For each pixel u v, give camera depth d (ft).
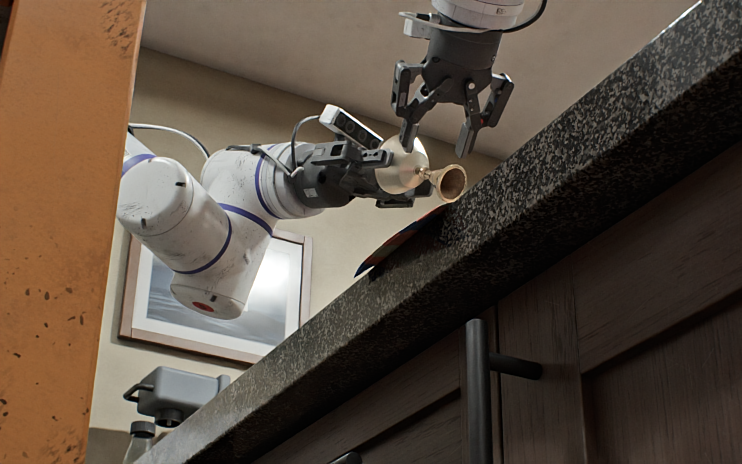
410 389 2.419
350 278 8.365
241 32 8.187
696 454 1.661
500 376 2.143
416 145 4.502
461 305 2.258
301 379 2.612
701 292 1.701
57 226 0.992
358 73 8.614
